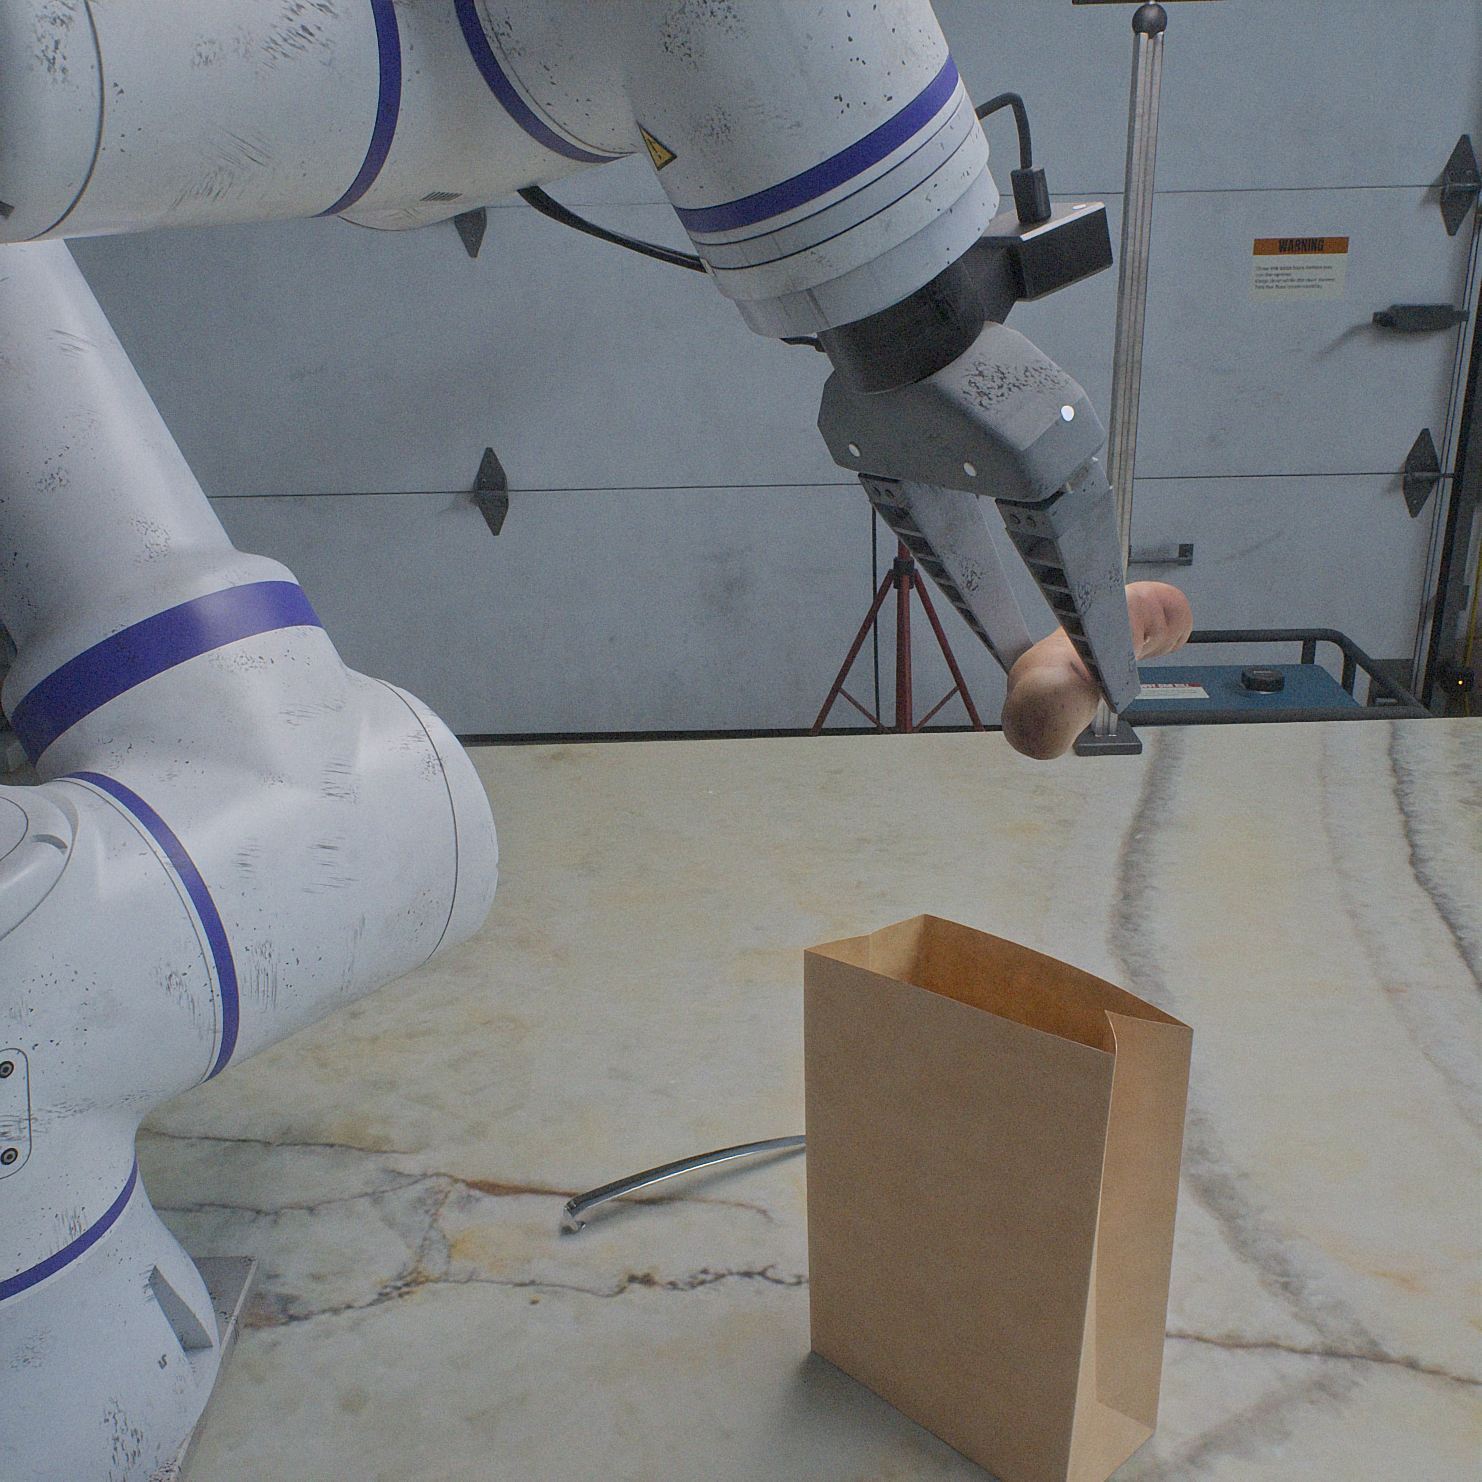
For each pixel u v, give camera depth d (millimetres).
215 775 747
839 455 620
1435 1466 722
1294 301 3471
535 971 1151
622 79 485
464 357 3524
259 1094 1015
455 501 3643
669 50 466
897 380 547
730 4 454
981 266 564
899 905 1232
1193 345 3506
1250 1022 1068
